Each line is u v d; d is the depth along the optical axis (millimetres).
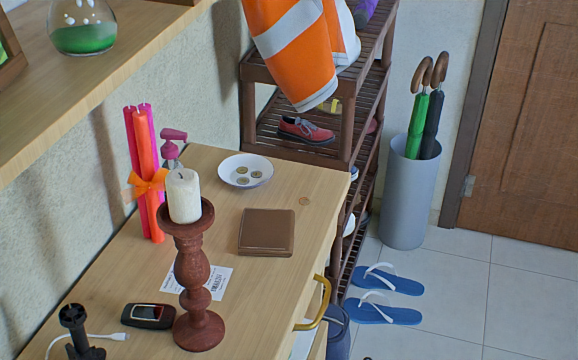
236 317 921
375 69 1998
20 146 491
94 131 947
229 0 1363
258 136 1666
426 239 2377
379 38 1628
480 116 2111
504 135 2128
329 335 1682
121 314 920
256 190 1168
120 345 875
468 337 2002
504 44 1943
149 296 950
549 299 2140
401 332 2014
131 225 1081
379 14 1770
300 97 1324
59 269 929
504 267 2263
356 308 2069
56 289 932
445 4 1923
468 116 2115
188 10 724
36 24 684
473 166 2238
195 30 1225
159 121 1154
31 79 581
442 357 1937
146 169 950
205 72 1316
